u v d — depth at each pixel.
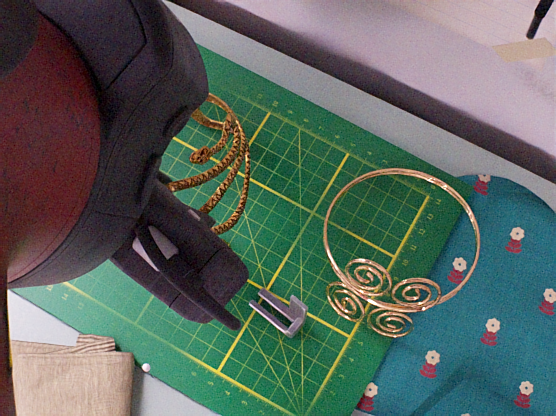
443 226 0.511
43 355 0.474
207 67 0.543
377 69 0.556
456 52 0.499
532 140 0.538
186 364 0.483
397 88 0.564
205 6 0.592
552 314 0.497
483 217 0.516
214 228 0.488
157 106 0.268
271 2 0.548
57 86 0.222
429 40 0.502
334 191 0.517
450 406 0.479
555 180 0.565
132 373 0.475
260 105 0.535
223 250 0.346
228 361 0.484
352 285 0.467
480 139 0.568
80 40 0.255
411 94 0.562
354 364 0.484
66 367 0.473
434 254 0.505
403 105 0.579
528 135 0.535
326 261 0.503
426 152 0.529
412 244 0.507
